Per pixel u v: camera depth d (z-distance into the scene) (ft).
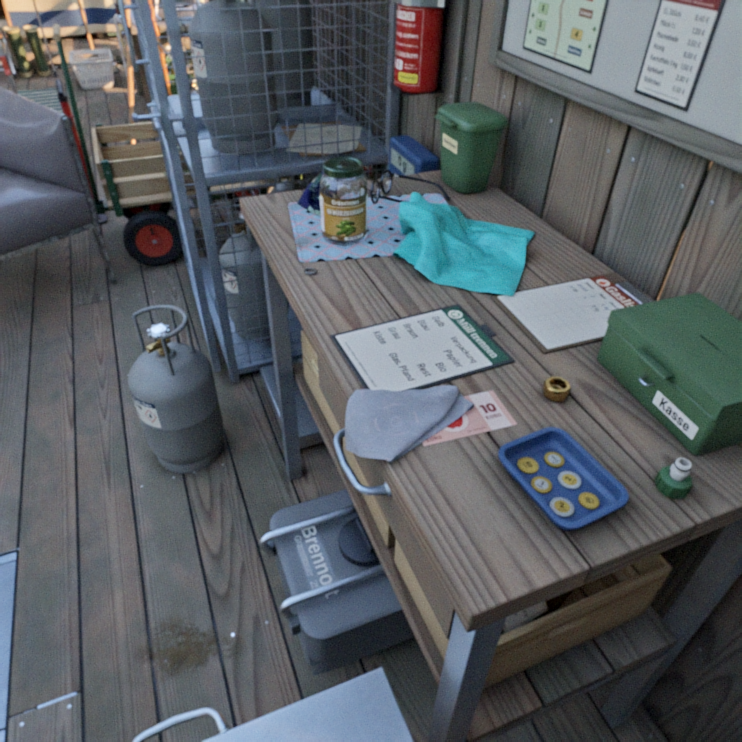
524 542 1.986
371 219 3.853
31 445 6.120
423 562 2.385
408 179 4.407
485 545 1.974
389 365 2.688
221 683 4.350
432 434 2.359
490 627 2.074
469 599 1.823
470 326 2.939
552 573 1.899
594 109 3.420
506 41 3.934
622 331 2.547
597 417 2.464
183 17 10.173
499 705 3.016
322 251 3.505
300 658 4.501
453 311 3.039
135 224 8.438
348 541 4.292
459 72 4.615
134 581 4.963
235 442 6.213
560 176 3.827
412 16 4.368
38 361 7.177
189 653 4.510
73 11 17.478
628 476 2.220
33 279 8.628
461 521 2.046
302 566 4.220
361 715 2.498
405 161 5.142
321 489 5.757
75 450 6.094
